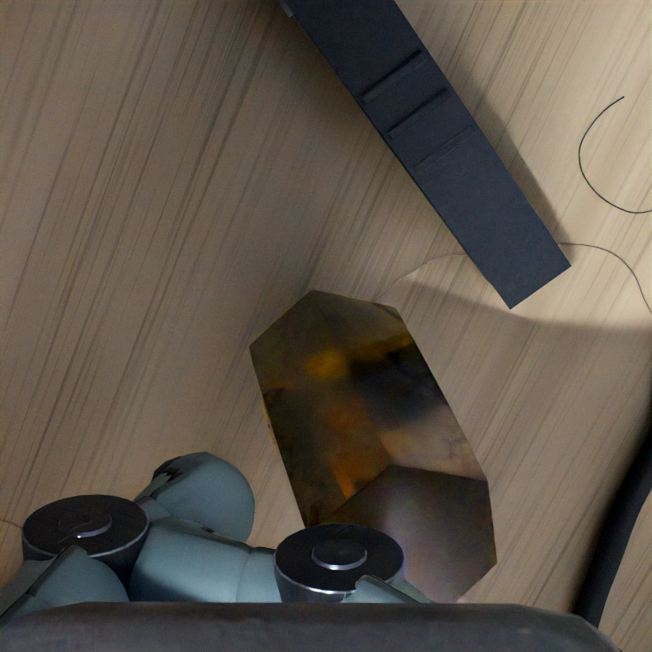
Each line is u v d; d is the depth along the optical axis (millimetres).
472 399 285
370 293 268
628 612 323
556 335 281
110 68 236
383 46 228
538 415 290
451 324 275
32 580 158
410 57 230
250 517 185
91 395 266
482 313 275
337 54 227
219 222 254
